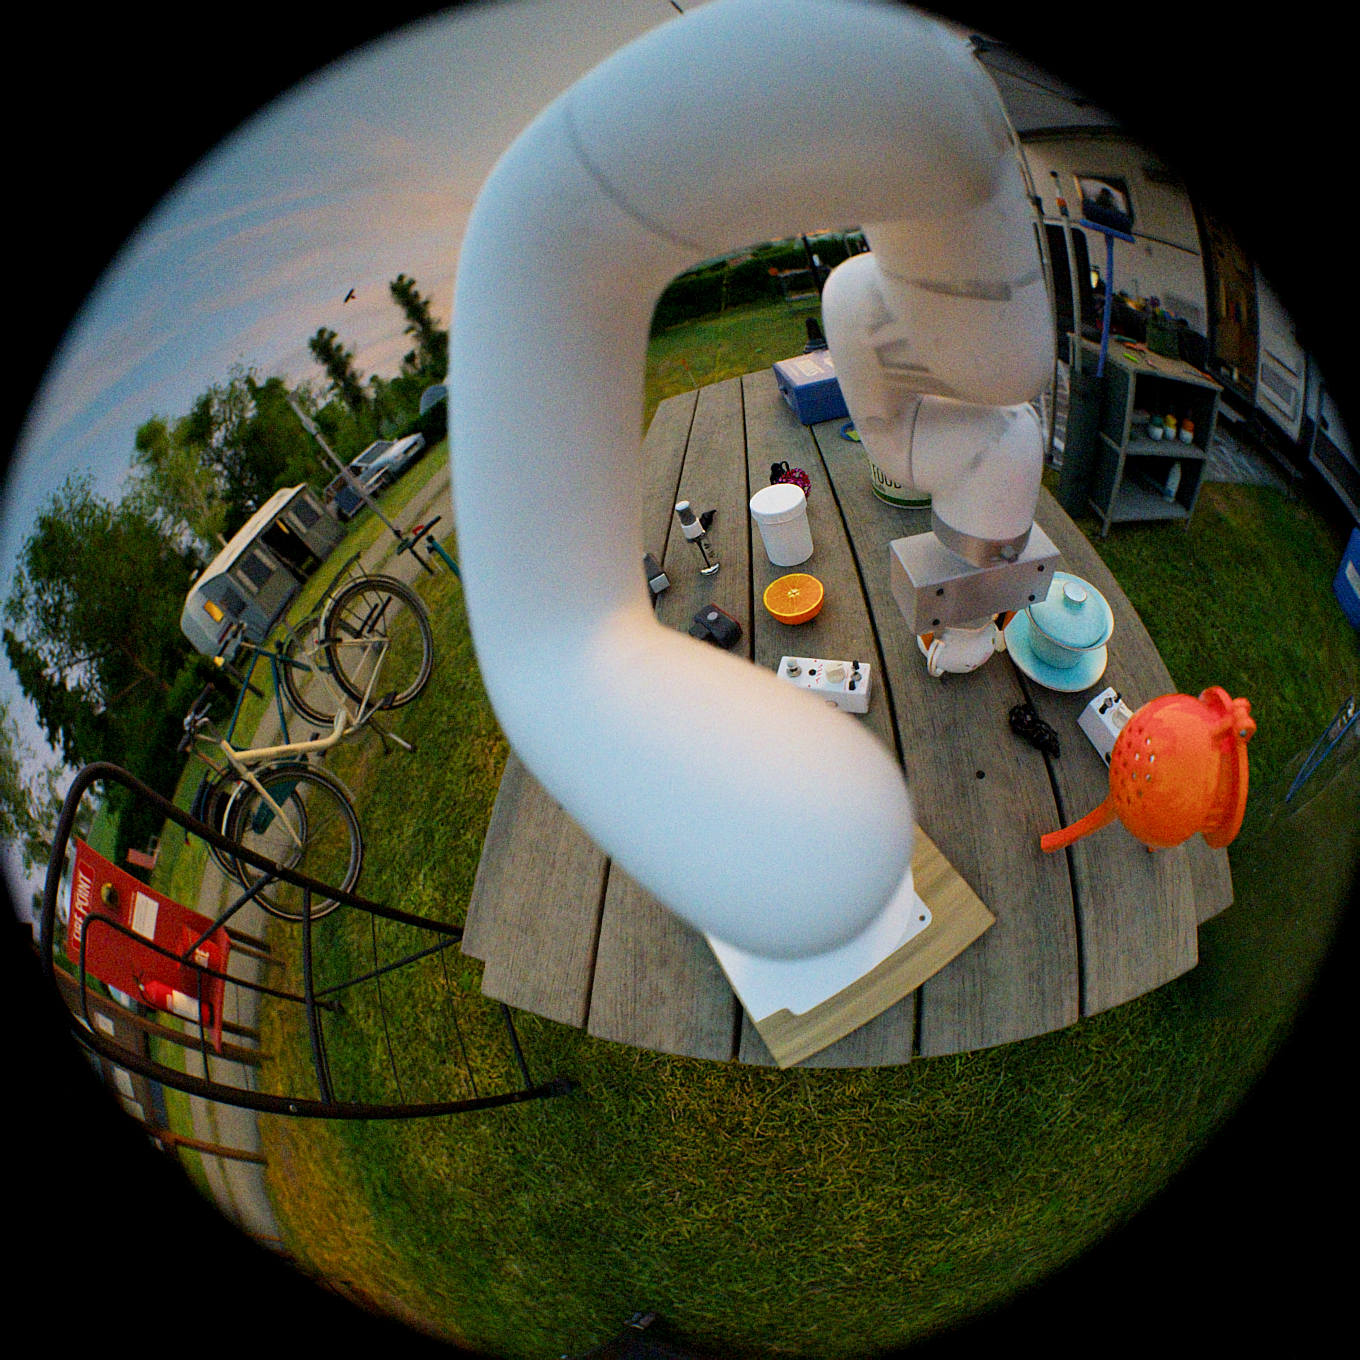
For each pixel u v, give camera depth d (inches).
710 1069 29.69
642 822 4.04
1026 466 6.85
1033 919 9.04
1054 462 56.28
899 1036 8.79
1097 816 7.43
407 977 45.22
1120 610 22.83
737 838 3.44
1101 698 10.52
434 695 82.59
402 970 45.83
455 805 61.70
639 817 4.07
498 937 15.44
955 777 12.87
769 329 182.91
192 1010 25.79
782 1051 9.52
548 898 15.88
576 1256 14.87
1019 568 9.87
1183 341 35.55
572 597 5.82
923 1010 9.05
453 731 72.17
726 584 22.97
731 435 34.95
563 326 4.07
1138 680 19.63
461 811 60.45
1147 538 39.58
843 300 5.75
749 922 3.46
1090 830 7.84
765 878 3.29
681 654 5.11
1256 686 20.14
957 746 13.44
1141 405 33.73
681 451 36.41
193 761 239.41
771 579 21.91
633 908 14.50
